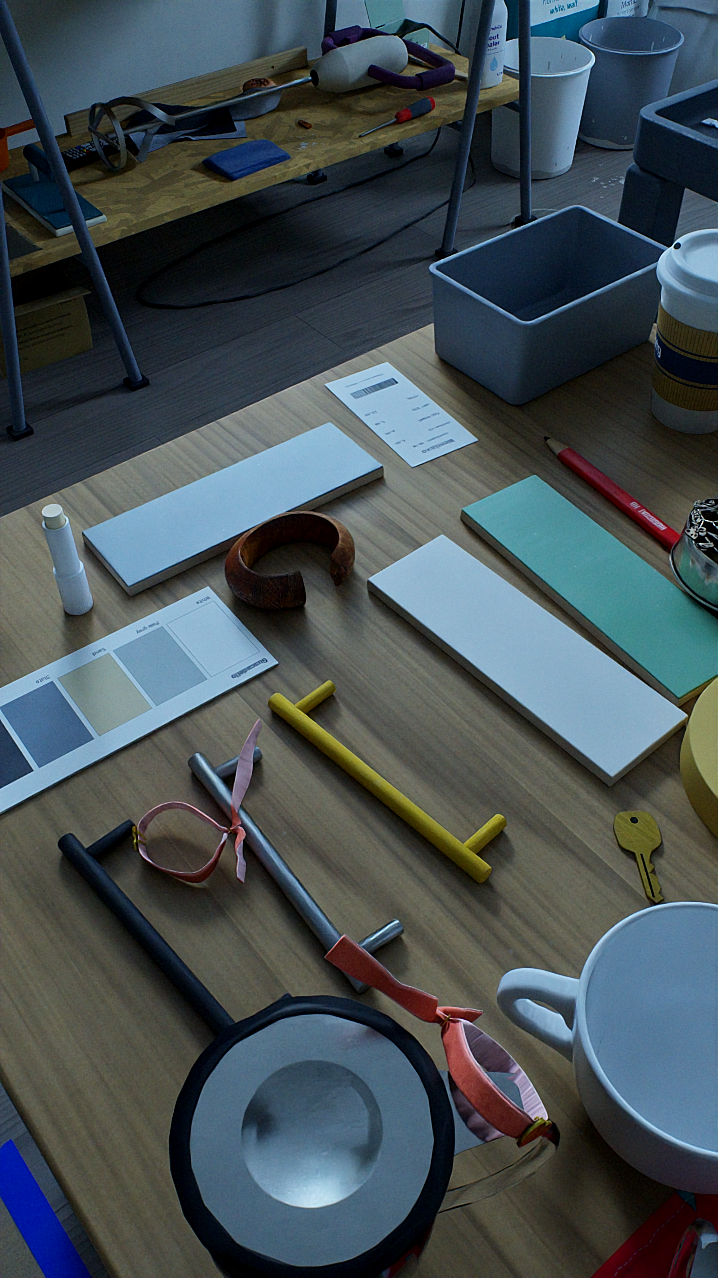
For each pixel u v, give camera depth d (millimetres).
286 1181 337
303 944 524
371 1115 350
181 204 2013
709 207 2632
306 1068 359
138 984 511
